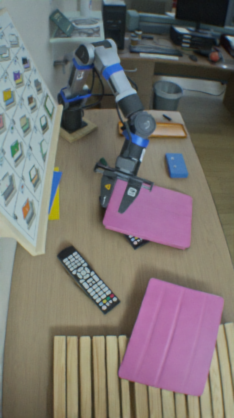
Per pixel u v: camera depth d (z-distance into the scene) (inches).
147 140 26.61
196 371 19.17
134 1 119.60
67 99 36.43
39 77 25.25
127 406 17.87
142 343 21.03
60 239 29.75
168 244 28.93
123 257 28.57
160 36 95.43
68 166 36.92
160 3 119.99
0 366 20.27
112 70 26.62
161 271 27.58
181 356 20.15
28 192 18.75
